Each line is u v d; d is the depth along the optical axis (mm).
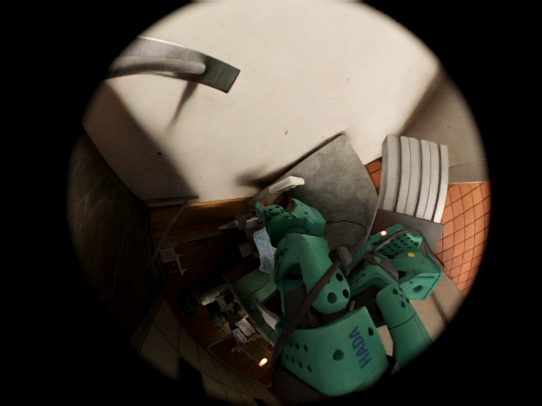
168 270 858
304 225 97
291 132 152
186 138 84
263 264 309
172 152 87
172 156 92
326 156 190
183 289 839
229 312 927
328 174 192
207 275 1332
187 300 611
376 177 611
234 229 2183
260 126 121
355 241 159
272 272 284
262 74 51
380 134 200
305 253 52
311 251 51
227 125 99
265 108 95
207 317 814
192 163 128
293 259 60
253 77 52
